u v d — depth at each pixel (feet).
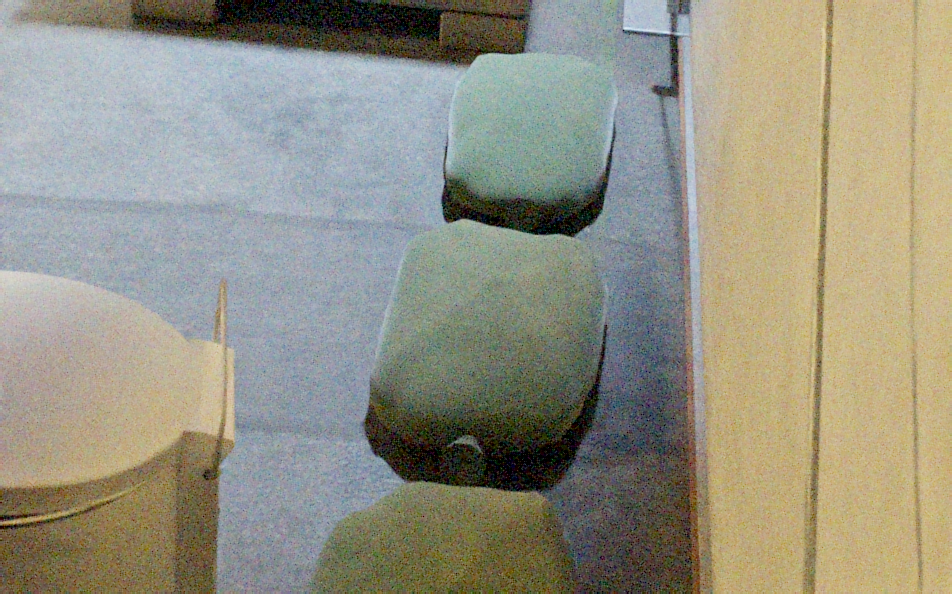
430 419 5.806
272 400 6.151
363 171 7.715
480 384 5.875
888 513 2.880
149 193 7.366
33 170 7.450
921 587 2.639
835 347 3.559
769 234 4.988
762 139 5.306
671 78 8.913
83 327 4.064
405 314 6.241
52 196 7.270
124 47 8.624
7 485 3.630
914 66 3.001
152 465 3.836
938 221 2.694
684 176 7.954
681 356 6.640
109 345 4.035
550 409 5.875
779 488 4.161
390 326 6.239
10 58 8.393
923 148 2.847
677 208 7.683
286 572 5.377
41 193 7.284
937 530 2.573
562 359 6.059
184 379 4.059
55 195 7.280
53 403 3.805
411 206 7.476
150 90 8.230
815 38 4.462
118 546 3.864
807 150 4.339
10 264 6.780
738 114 6.097
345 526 5.211
